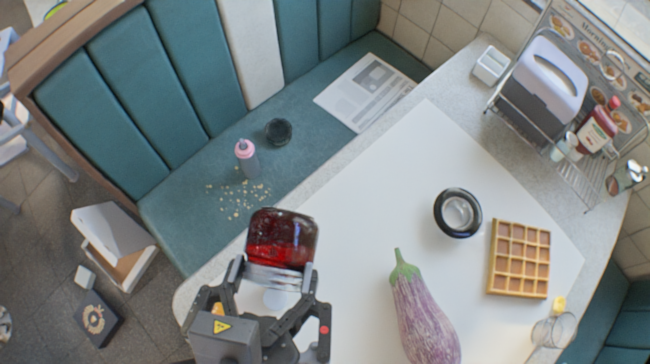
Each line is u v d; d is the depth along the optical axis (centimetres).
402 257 61.5
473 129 77.2
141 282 132.3
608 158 71.1
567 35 64.0
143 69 68.9
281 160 105.0
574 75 60.8
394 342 58.4
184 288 61.6
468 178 71.7
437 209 65.2
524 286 60.7
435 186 70.8
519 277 61.0
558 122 61.6
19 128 98.1
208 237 95.0
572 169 74.0
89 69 57.4
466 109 79.4
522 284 60.4
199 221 96.8
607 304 85.7
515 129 77.8
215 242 94.5
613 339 76.4
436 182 71.2
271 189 101.2
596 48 59.1
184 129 93.0
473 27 97.3
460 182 71.3
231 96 98.3
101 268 128.7
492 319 59.7
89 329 115.1
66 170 139.9
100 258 134.9
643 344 64.7
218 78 89.3
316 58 115.2
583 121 62.1
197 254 93.0
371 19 120.9
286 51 101.6
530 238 64.8
